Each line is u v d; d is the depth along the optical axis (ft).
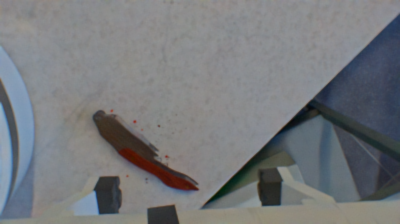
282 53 1.005
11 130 0.807
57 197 1.078
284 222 0.386
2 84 0.817
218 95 1.025
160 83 1.008
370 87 3.836
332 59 1.016
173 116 1.034
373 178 4.110
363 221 0.381
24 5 0.938
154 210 0.418
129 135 0.991
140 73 0.998
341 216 0.391
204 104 1.030
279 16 0.979
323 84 1.033
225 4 0.963
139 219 0.404
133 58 0.987
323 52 1.010
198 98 1.024
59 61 0.978
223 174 1.088
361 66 3.773
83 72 0.989
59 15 0.948
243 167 3.211
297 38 0.996
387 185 4.142
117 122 0.979
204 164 1.076
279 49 1.001
